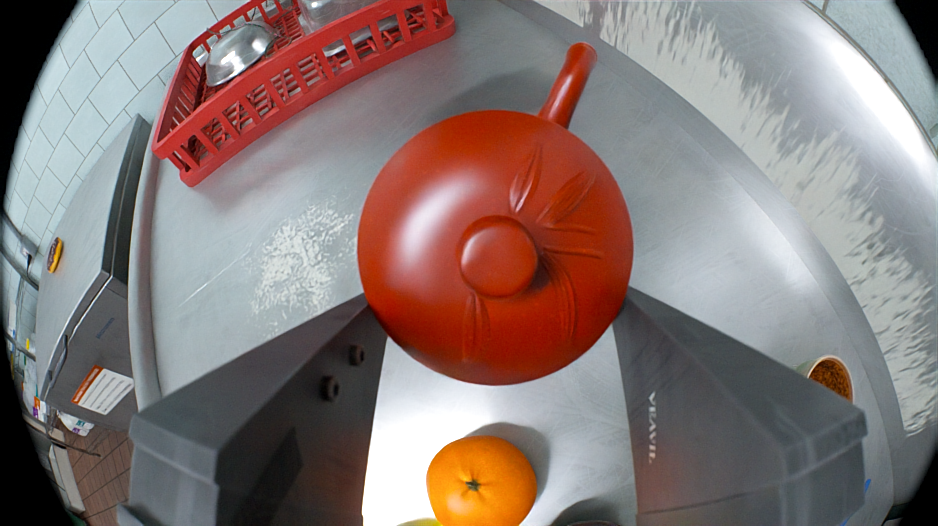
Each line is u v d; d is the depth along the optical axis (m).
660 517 0.067
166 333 0.329
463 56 0.458
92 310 0.384
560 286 0.094
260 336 0.316
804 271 0.281
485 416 0.269
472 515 0.182
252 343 0.313
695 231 0.314
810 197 0.243
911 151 0.105
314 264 0.342
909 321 0.147
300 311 0.322
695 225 0.316
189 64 0.529
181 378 0.303
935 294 0.103
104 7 0.255
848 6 0.100
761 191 0.304
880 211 0.164
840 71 0.145
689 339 0.073
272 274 0.342
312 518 0.058
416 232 0.094
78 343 0.381
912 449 0.110
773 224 0.307
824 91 0.172
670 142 0.361
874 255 0.185
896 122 0.112
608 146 0.365
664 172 0.345
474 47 0.466
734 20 0.215
